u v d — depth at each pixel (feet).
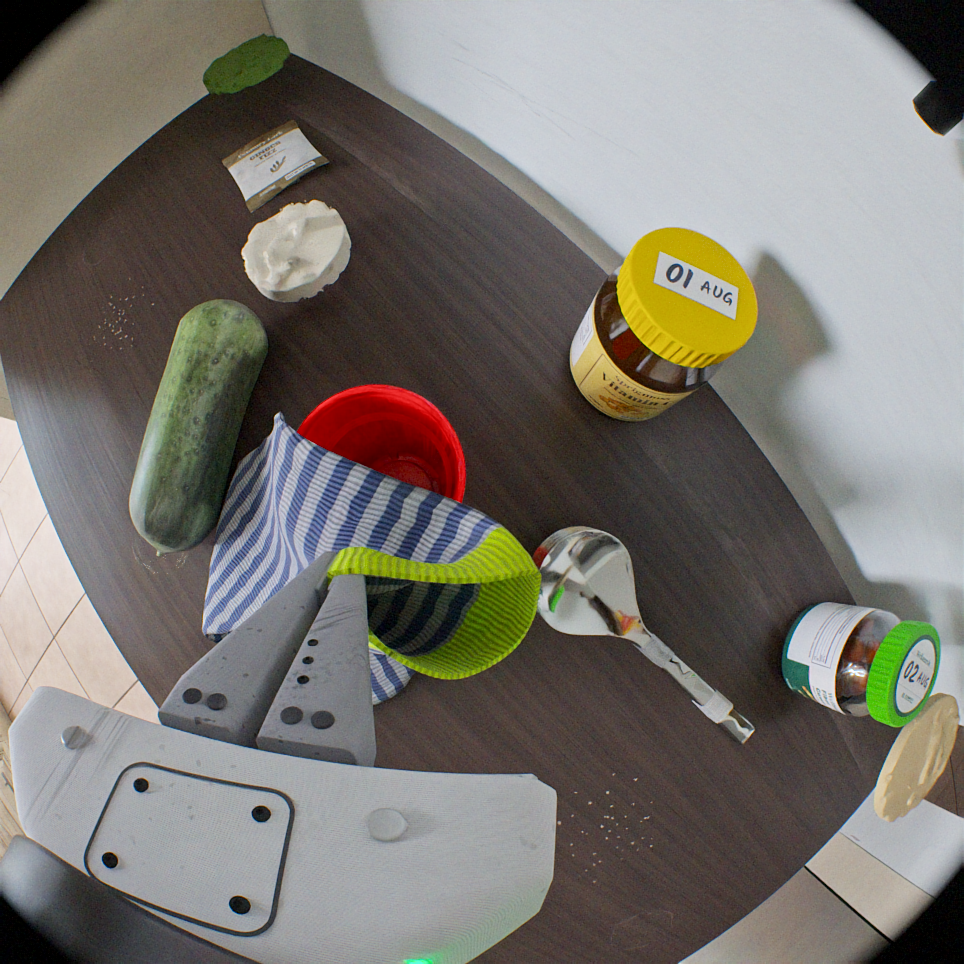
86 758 0.173
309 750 0.241
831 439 0.751
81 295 0.903
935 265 0.324
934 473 0.524
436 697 0.824
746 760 0.806
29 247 1.035
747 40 0.306
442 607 0.607
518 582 0.546
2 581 3.493
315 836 0.167
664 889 0.772
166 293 0.899
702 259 0.539
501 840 0.172
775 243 0.570
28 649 3.428
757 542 0.852
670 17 0.355
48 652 3.434
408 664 0.475
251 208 0.911
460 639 0.588
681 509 0.857
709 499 0.859
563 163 0.832
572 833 0.794
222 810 0.170
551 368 0.881
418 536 0.564
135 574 0.839
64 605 3.490
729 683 0.825
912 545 0.660
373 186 0.922
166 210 0.924
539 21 0.514
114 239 0.919
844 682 0.673
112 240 0.919
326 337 0.885
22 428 0.869
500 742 0.815
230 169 0.918
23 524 3.560
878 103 0.230
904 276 0.387
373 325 0.888
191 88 1.061
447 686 0.826
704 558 0.849
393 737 0.815
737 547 0.851
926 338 0.411
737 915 0.752
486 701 0.823
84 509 0.851
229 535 0.777
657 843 0.788
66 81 0.602
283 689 0.279
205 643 0.828
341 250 0.799
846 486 0.784
